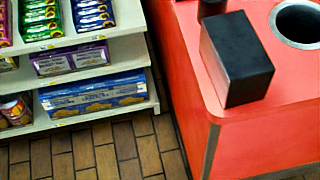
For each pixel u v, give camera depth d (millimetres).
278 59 957
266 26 1017
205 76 937
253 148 1161
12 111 1561
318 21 1061
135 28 1369
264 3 1063
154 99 1736
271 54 966
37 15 1330
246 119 909
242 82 793
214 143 1050
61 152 1771
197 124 1190
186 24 1031
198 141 1240
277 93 903
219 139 1036
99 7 1359
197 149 1298
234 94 830
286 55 963
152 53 2067
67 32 1358
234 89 810
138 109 1744
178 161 1727
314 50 968
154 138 1793
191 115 1277
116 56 1541
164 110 1873
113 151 1765
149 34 2141
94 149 1773
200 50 958
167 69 1721
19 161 1754
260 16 1037
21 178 1710
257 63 795
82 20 1328
